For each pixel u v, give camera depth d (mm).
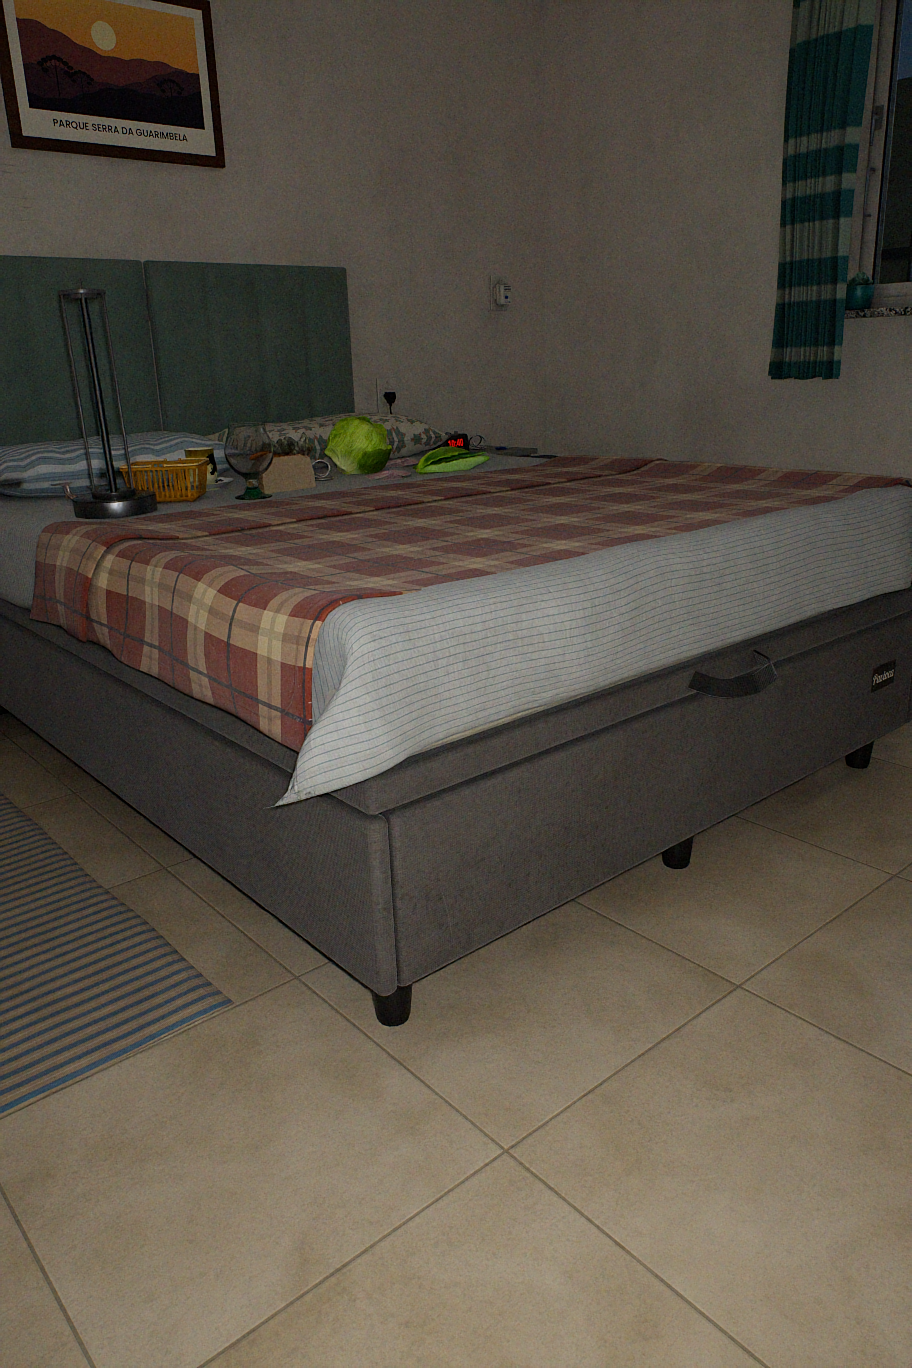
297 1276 971
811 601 1650
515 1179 1076
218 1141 1143
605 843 1447
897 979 1391
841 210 2689
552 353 3849
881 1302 923
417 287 3421
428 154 3335
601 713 1375
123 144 2683
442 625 1152
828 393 3029
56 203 2623
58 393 2665
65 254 2664
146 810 1721
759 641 1612
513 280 3692
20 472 2172
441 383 3577
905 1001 1344
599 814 1423
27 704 2157
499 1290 949
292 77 2969
